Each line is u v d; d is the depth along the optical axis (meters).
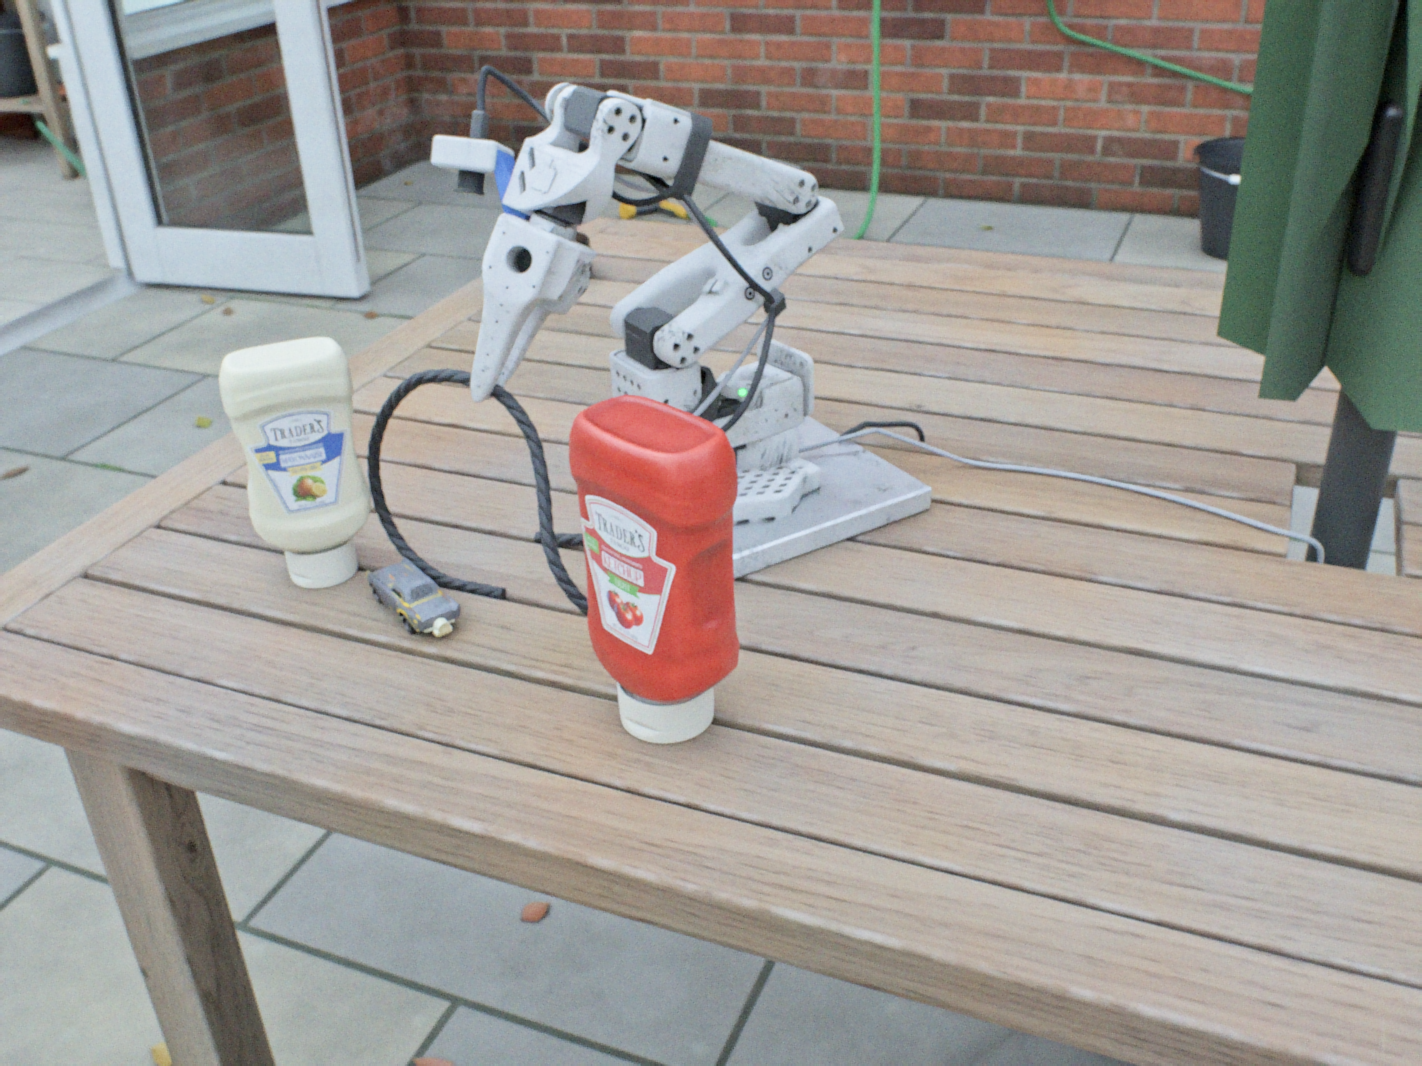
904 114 4.012
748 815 0.636
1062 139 3.866
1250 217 0.818
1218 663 0.725
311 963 1.541
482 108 0.765
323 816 0.677
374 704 0.723
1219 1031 0.517
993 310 1.192
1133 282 1.243
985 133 3.945
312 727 0.706
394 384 1.100
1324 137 0.720
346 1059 1.422
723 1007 1.464
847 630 0.766
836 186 4.200
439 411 1.050
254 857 1.698
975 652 0.742
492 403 1.059
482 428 1.023
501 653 0.759
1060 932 0.563
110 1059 1.431
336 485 0.802
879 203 4.057
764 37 4.068
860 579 0.811
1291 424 0.970
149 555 0.872
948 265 1.305
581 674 0.738
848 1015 1.447
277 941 1.573
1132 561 0.817
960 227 3.823
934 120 3.985
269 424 0.770
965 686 0.716
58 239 4.109
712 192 4.231
